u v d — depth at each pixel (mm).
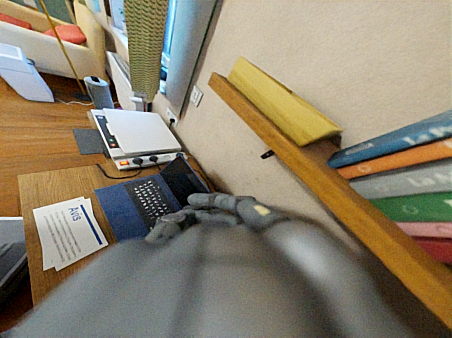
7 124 954
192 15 437
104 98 634
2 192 742
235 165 529
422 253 105
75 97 1376
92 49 1171
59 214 360
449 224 101
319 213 344
